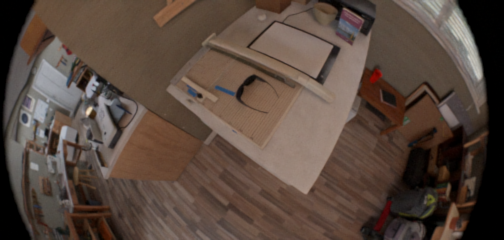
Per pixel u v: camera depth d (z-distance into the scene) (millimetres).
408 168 989
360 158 1251
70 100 2486
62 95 2115
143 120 778
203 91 610
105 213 1317
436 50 362
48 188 645
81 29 221
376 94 1059
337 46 673
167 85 757
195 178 1463
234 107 575
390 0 476
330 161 1309
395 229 520
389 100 991
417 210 427
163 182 1496
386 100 998
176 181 1480
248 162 1441
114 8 292
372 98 1055
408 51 659
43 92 1285
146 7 403
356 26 551
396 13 518
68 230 488
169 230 1291
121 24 361
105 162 666
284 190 1298
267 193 1314
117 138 689
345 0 607
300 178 510
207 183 1429
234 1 757
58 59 1488
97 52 336
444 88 446
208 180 1438
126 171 807
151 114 813
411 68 734
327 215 1136
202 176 1460
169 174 1311
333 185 1226
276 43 730
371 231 912
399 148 1161
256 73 613
